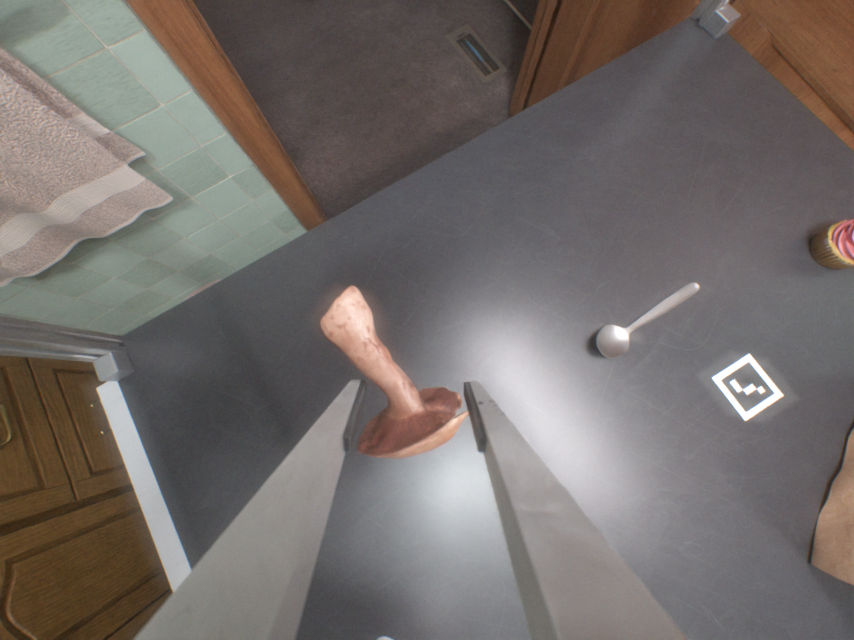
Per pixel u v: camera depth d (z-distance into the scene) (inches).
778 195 19.02
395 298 18.48
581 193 19.46
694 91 20.67
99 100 22.97
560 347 17.60
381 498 16.33
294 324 18.35
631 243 18.70
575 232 18.95
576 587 2.10
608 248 18.68
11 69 18.27
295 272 19.00
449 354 17.72
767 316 17.59
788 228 18.58
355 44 64.42
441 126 59.84
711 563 15.29
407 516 16.12
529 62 49.37
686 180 19.41
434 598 15.36
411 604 15.34
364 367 4.20
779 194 19.03
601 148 20.04
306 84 62.79
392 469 16.60
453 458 16.61
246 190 36.39
